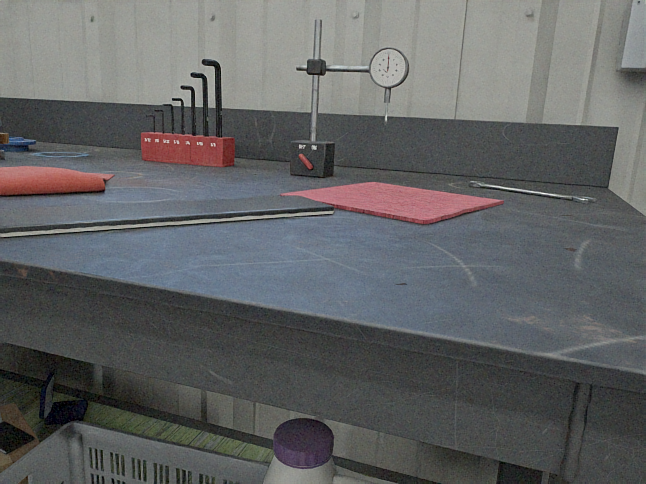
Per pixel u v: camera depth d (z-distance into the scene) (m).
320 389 0.339
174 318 0.366
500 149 0.942
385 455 1.199
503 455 0.308
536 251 0.441
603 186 0.900
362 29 1.003
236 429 1.325
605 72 0.903
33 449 0.855
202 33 1.120
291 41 1.073
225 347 0.357
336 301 0.304
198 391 1.340
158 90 1.198
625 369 0.238
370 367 0.324
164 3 1.149
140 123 1.180
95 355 0.398
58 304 0.400
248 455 1.132
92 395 1.335
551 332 0.274
